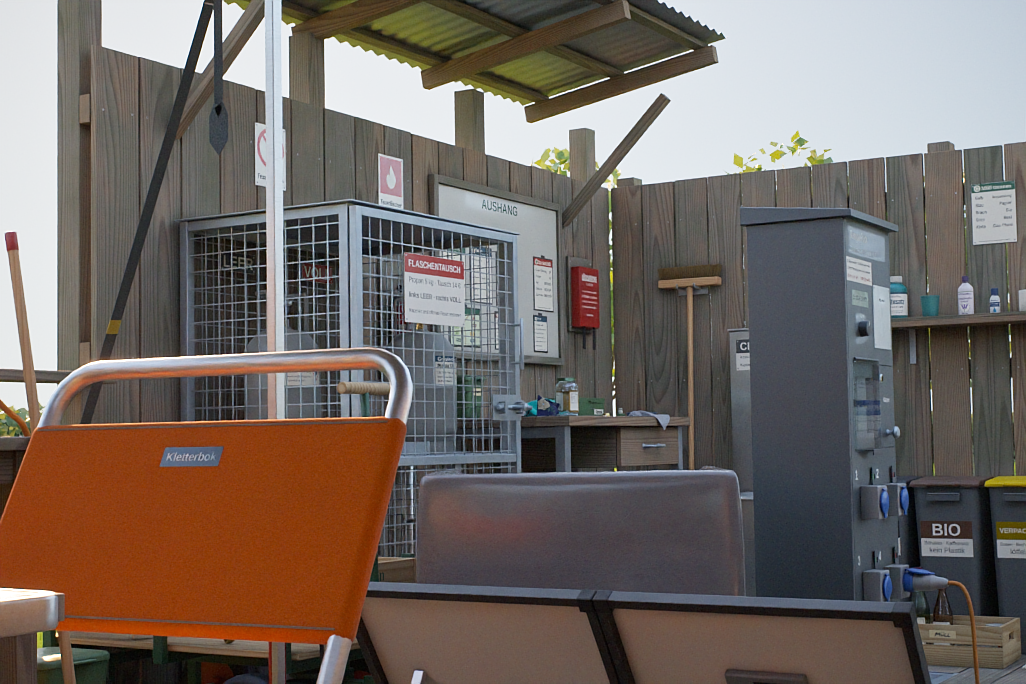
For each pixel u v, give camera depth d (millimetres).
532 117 6688
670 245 6834
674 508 3327
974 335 6129
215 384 4717
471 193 5978
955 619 5599
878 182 6358
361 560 1428
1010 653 5335
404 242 5153
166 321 4548
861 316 4102
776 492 4075
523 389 6278
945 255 6202
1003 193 6090
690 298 6720
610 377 6931
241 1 5189
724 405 6669
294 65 5313
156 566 1527
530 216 6357
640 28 6051
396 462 1482
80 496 1621
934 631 5344
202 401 4621
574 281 6620
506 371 4878
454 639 2841
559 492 3345
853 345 4036
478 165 6063
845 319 3998
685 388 6768
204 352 4682
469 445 5916
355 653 3776
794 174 6549
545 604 2664
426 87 6029
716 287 6712
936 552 5725
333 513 1466
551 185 6553
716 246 6720
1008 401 6050
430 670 2916
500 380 4850
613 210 6989
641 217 6918
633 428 5856
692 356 6701
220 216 4500
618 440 5769
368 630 2937
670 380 6806
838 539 3982
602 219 6935
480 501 3352
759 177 6630
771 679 2523
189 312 4569
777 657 2515
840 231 4014
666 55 6422
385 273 5473
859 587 3990
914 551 5889
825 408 4015
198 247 4680
